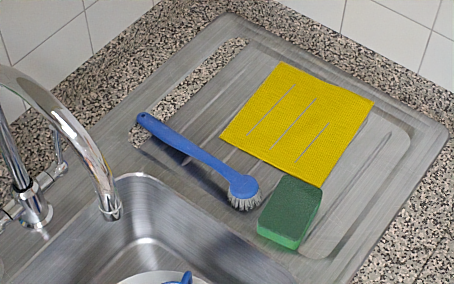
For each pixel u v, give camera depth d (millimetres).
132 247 1137
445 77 1050
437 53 1029
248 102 1111
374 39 1096
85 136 654
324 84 1137
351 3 1076
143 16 1160
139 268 1114
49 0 945
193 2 1256
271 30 1213
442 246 952
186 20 1227
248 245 958
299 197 965
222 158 1045
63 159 952
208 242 1032
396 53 1085
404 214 984
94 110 1097
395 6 1021
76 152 657
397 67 1094
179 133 1073
